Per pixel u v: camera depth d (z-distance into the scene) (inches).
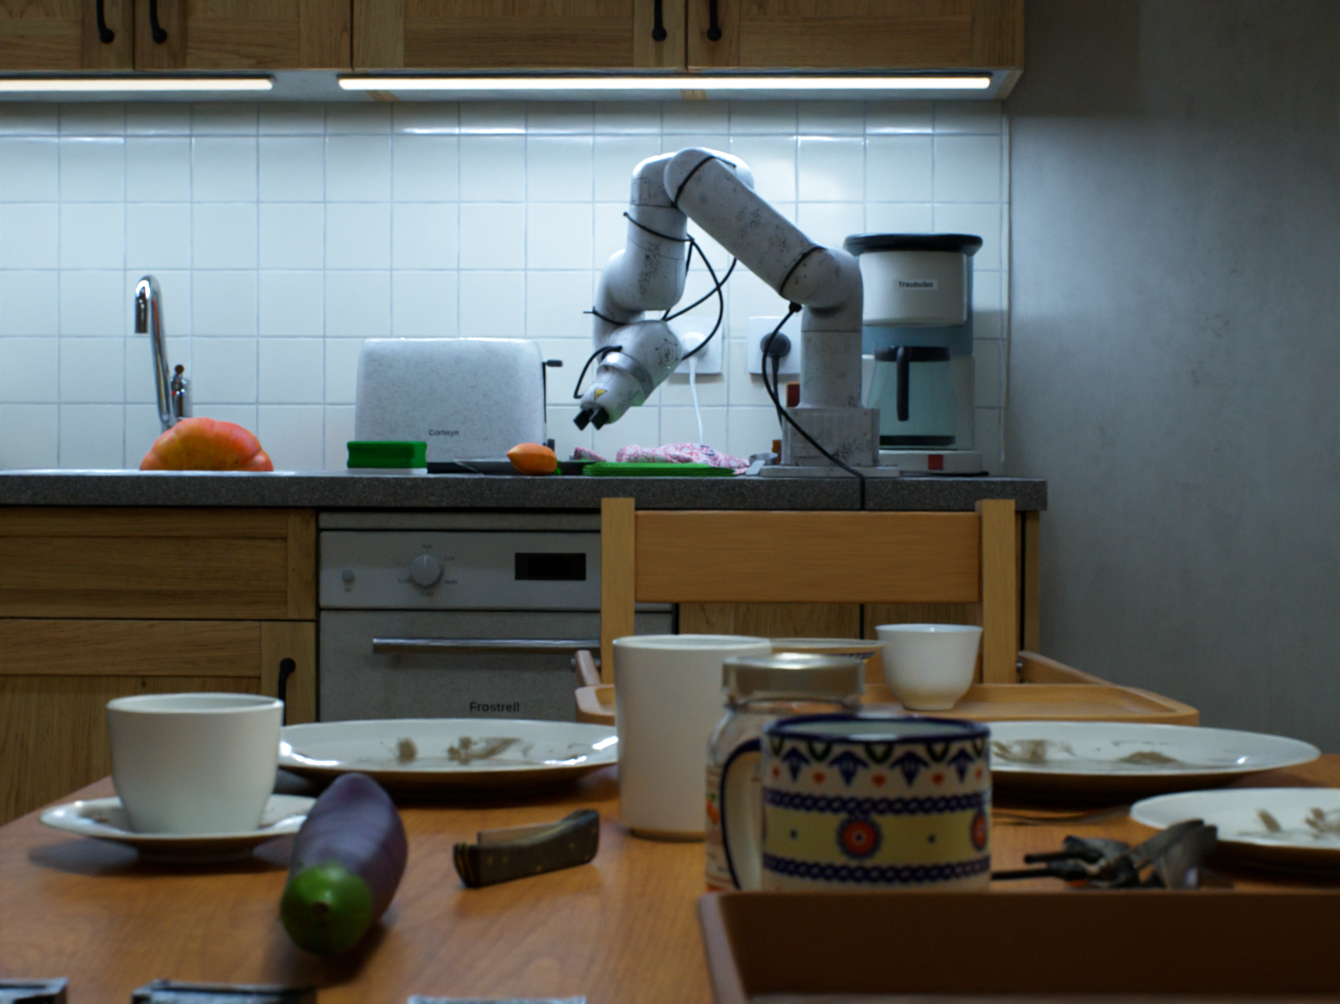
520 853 45.74
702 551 89.58
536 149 152.98
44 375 154.68
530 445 131.30
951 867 36.64
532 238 153.08
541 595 130.02
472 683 130.43
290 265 153.83
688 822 50.28
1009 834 51.68
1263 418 151.46
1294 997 35.18
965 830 36.81
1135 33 151.44
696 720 50.15
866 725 39.42
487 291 153.27
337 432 153.86
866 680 89.61
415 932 40.78
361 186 153.54
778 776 37.16
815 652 70.68
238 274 153.99
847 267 131.39
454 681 130.47
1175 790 56.35
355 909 36.64
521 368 145.36
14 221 154.61
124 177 154.23
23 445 154.82
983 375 151.90
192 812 47.28
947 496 127.98
